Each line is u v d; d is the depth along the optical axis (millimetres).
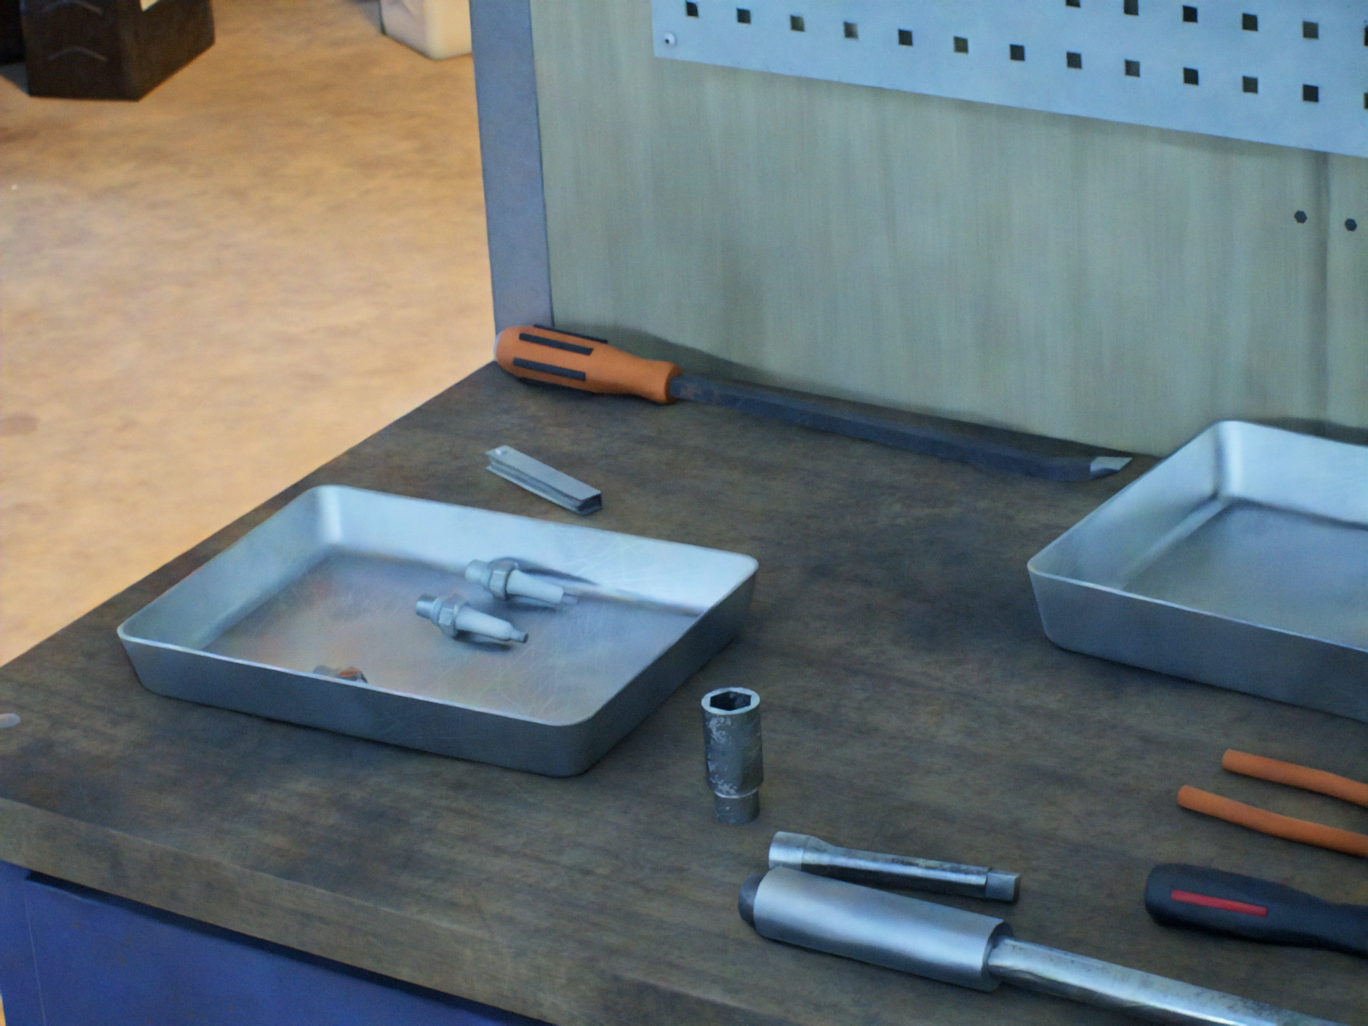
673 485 2375
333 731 2098
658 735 2077
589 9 2476
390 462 2431
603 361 2494
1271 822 1934
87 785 2060
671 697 2117
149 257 5394
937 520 2307
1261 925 1832
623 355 2496
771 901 1857
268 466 4701
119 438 4808
